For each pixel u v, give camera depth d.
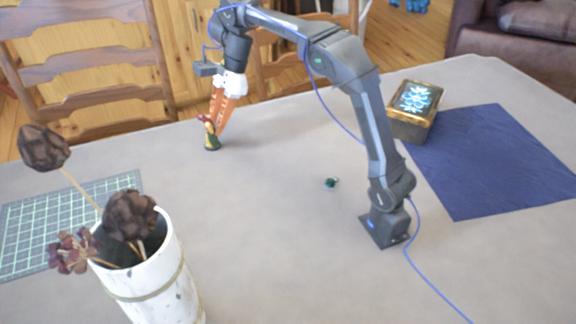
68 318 0.649
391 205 0.686
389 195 0.677
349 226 0.803
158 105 2.240
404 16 3.544
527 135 1.040
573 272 0.730
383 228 0.748
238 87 0.848
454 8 2.152
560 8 1.937
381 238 0.769
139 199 0.308
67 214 0.812
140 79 2.089
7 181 0.883
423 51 3.025
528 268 0.735
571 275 0.725
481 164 0.951
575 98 2.283
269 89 2.517
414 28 3.348
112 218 0.303
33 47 1.771
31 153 0.385
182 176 0.905
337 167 0.936
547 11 1.931
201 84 2.267
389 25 3.388
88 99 1.182
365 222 0.806
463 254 0.756
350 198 0.861
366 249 0.761
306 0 3.131
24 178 0.891
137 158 0.949
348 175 0.916
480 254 0.756
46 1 1.033
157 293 0.470
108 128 1.252
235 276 0.712
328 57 0.614
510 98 1.177
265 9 0.740
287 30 0.681
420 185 0.895
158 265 0.448
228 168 0.927
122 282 0.436
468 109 1.128
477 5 2.073
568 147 1.006
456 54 2.189
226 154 0.965
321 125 1.061
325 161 0.951
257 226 0.799
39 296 0.677
